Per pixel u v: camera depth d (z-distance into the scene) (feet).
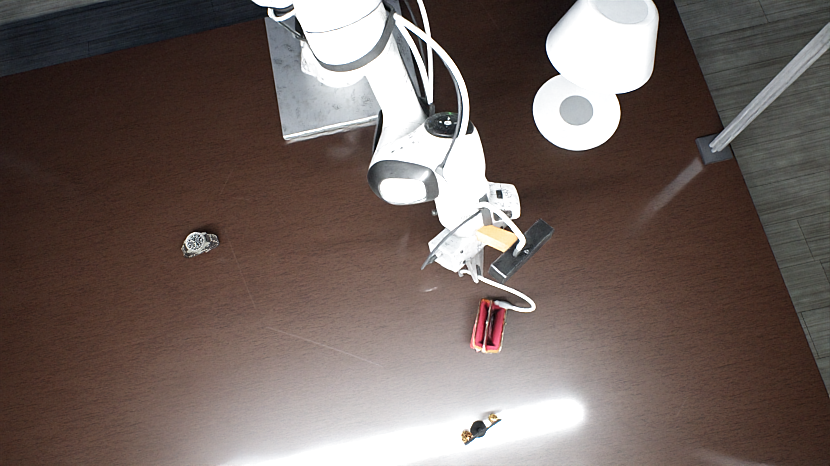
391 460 3.862
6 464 4.023
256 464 3.912
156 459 3.965
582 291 4.074
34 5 8.414
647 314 4.002
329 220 4.341
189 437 3.989
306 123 4.504
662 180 4.250
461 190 2.976
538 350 3.987
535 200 4.274
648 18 3.290
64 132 4.694
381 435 3.908
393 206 4.336
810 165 7.006
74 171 4.593
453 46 4.663
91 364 4.171
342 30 2.453
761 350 3.889
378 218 4.319
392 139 3.051
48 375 4.170
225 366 4.102
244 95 4.673
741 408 3.802
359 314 4.137
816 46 3.004
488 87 4.545
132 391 4.099
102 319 4.255
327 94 4.559
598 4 3.322
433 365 4.008
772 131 7.152
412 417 3.926
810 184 6.944
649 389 3.871
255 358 4.103
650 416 3.826
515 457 3.815
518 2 4.732
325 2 2.384
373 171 2.990
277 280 4.244
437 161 2.880
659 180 4.251
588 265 4.120
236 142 4.565
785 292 3.979
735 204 4.166
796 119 7.173
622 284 4.068
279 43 4.713
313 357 4.078
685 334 3.950
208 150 4.563
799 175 6.982
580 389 3.901
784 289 3.985
